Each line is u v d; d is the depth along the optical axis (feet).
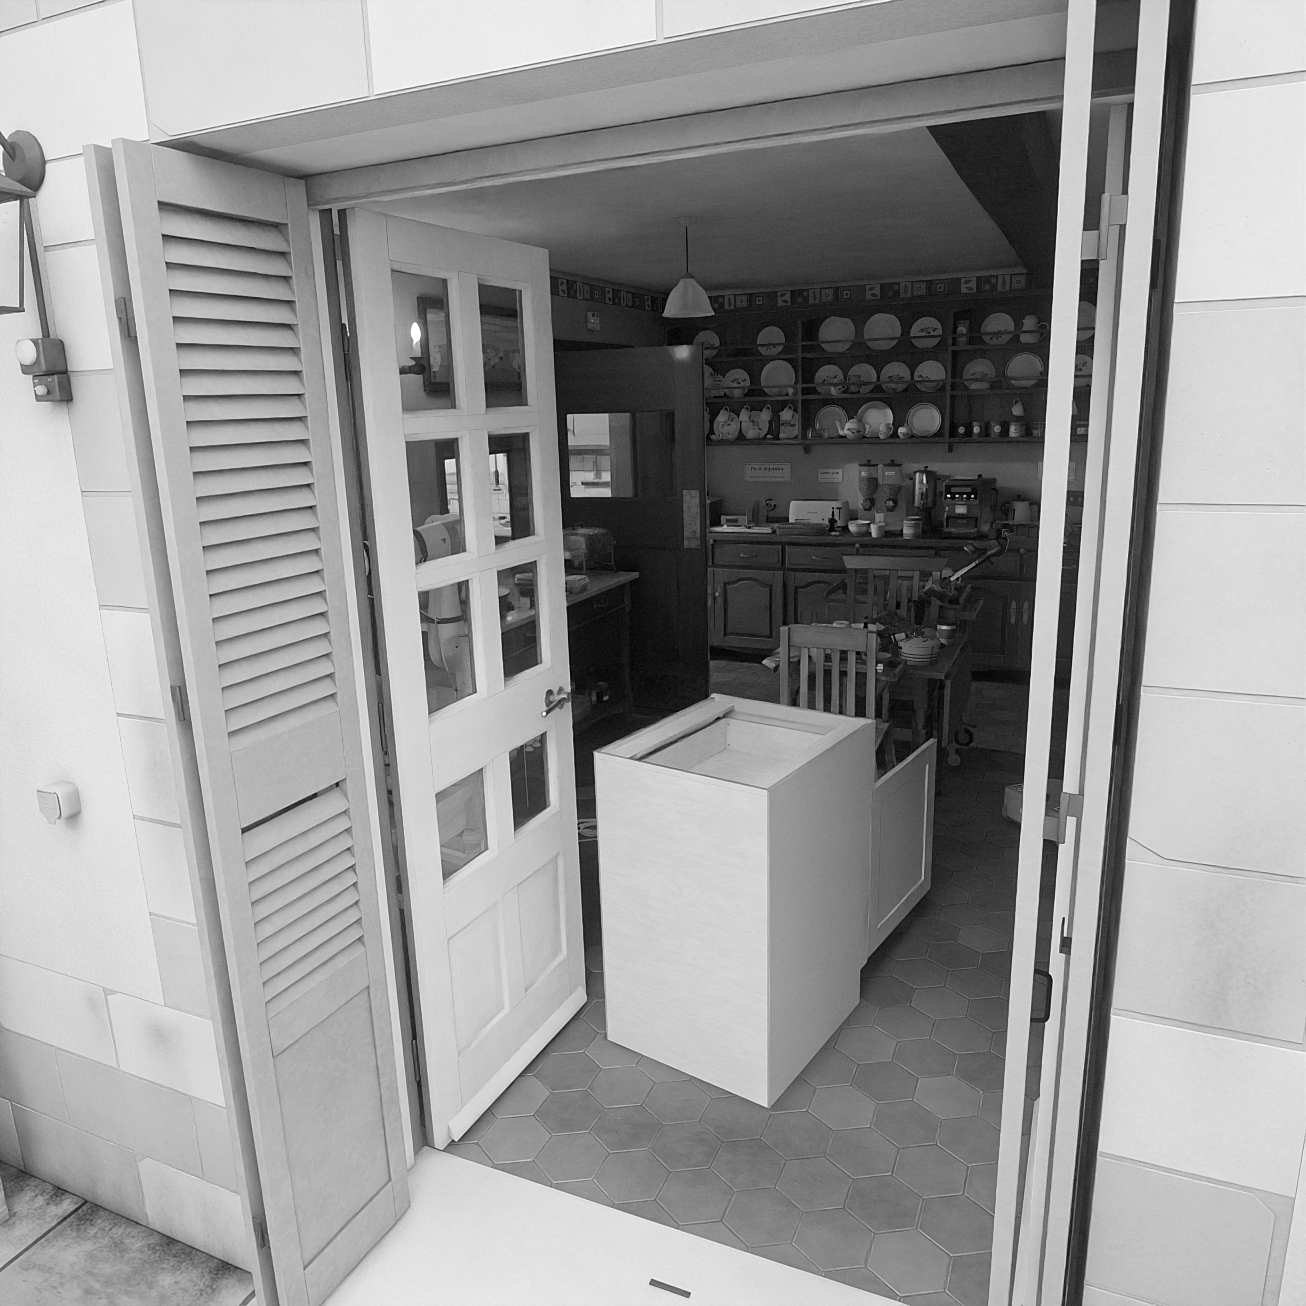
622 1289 6.722
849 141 9.714
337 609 6.267
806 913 8.589
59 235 5.444
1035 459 20.736
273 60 4.629
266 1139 6.056
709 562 22.366
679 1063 8.940
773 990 8.229
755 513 22.551
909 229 15.053
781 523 21.923
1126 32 3.904
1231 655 3.552
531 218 13.229
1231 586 3.503
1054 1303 4.082
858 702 14.390
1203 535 3.503
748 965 8.240
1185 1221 4.090
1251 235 3.247
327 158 5.495
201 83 4.826
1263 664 3.517
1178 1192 4.074
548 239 14.962
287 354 5.800
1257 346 3.311
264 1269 6.398
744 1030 8.412
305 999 6.273
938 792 14.857
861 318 21.487
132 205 4.798
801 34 3.843
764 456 23.108
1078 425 20.218
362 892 6.678
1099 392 4.872
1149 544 3.872
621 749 8.933
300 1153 6.361
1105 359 4.828
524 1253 7.036
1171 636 3.620
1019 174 9.102
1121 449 3.276
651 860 8.625
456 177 5.465
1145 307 3.155
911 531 20.365
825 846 8.755
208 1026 6.490
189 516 5.234
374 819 7.187
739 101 4.696
